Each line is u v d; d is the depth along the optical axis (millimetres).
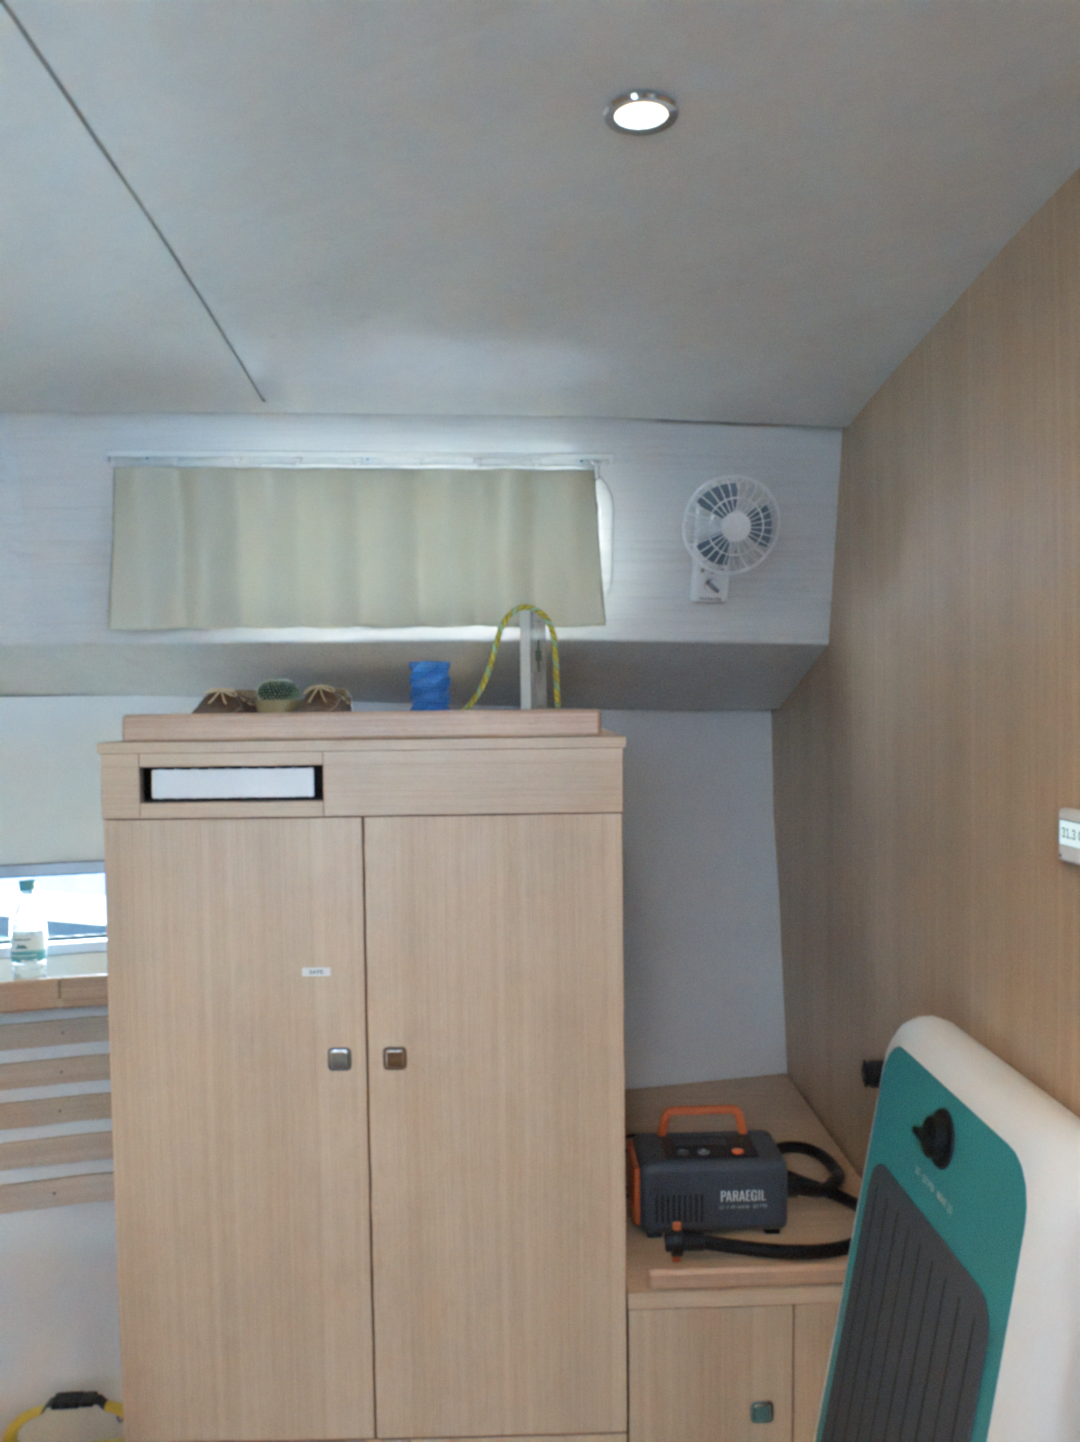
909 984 1710
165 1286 1563
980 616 1432
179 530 1917
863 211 1260
